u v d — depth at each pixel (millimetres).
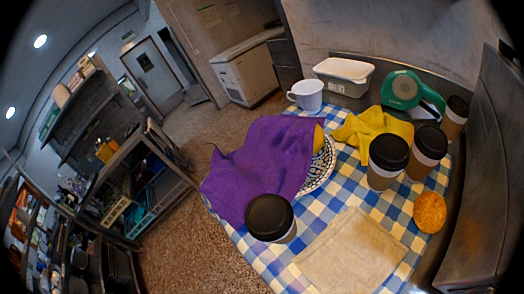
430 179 202
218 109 2708
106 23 1766
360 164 293
